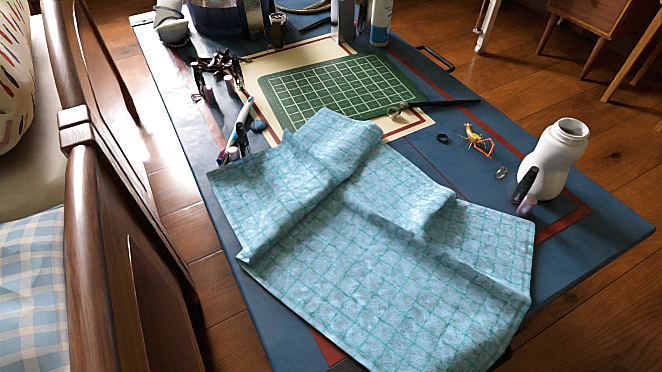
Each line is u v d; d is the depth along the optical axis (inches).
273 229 20.45
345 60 32.82
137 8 88.14
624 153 56.02
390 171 24.12
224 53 32.27
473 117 27.95
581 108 63.07
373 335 17.36
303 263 19.81
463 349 17.01
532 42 77.33
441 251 19.25
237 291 41.92
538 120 61.07
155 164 54.85
